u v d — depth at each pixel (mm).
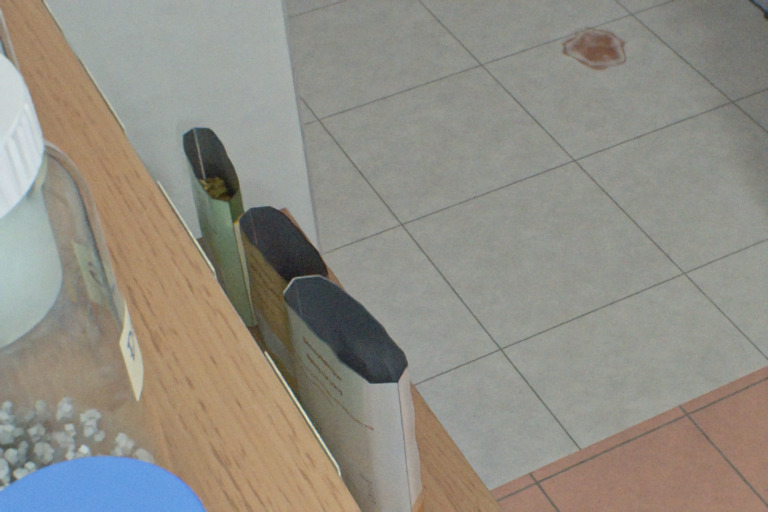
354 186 2891
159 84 1435
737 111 3043
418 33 3270
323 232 2794
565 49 3214
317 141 2996
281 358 1325
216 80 1466
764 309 2623
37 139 428
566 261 2723
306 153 1588
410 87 3124
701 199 2843
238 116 1509
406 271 2711
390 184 2893
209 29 1423
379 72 3166
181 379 599
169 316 626
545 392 2489
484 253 2743
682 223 2794
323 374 1138
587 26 3278
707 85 3110
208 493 556
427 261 2730
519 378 2513
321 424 1197
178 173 1518
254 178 1574
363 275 2706
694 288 2665
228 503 553
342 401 1131
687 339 2572
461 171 2918
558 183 2886
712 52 3197
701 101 3070
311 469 564
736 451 2388
